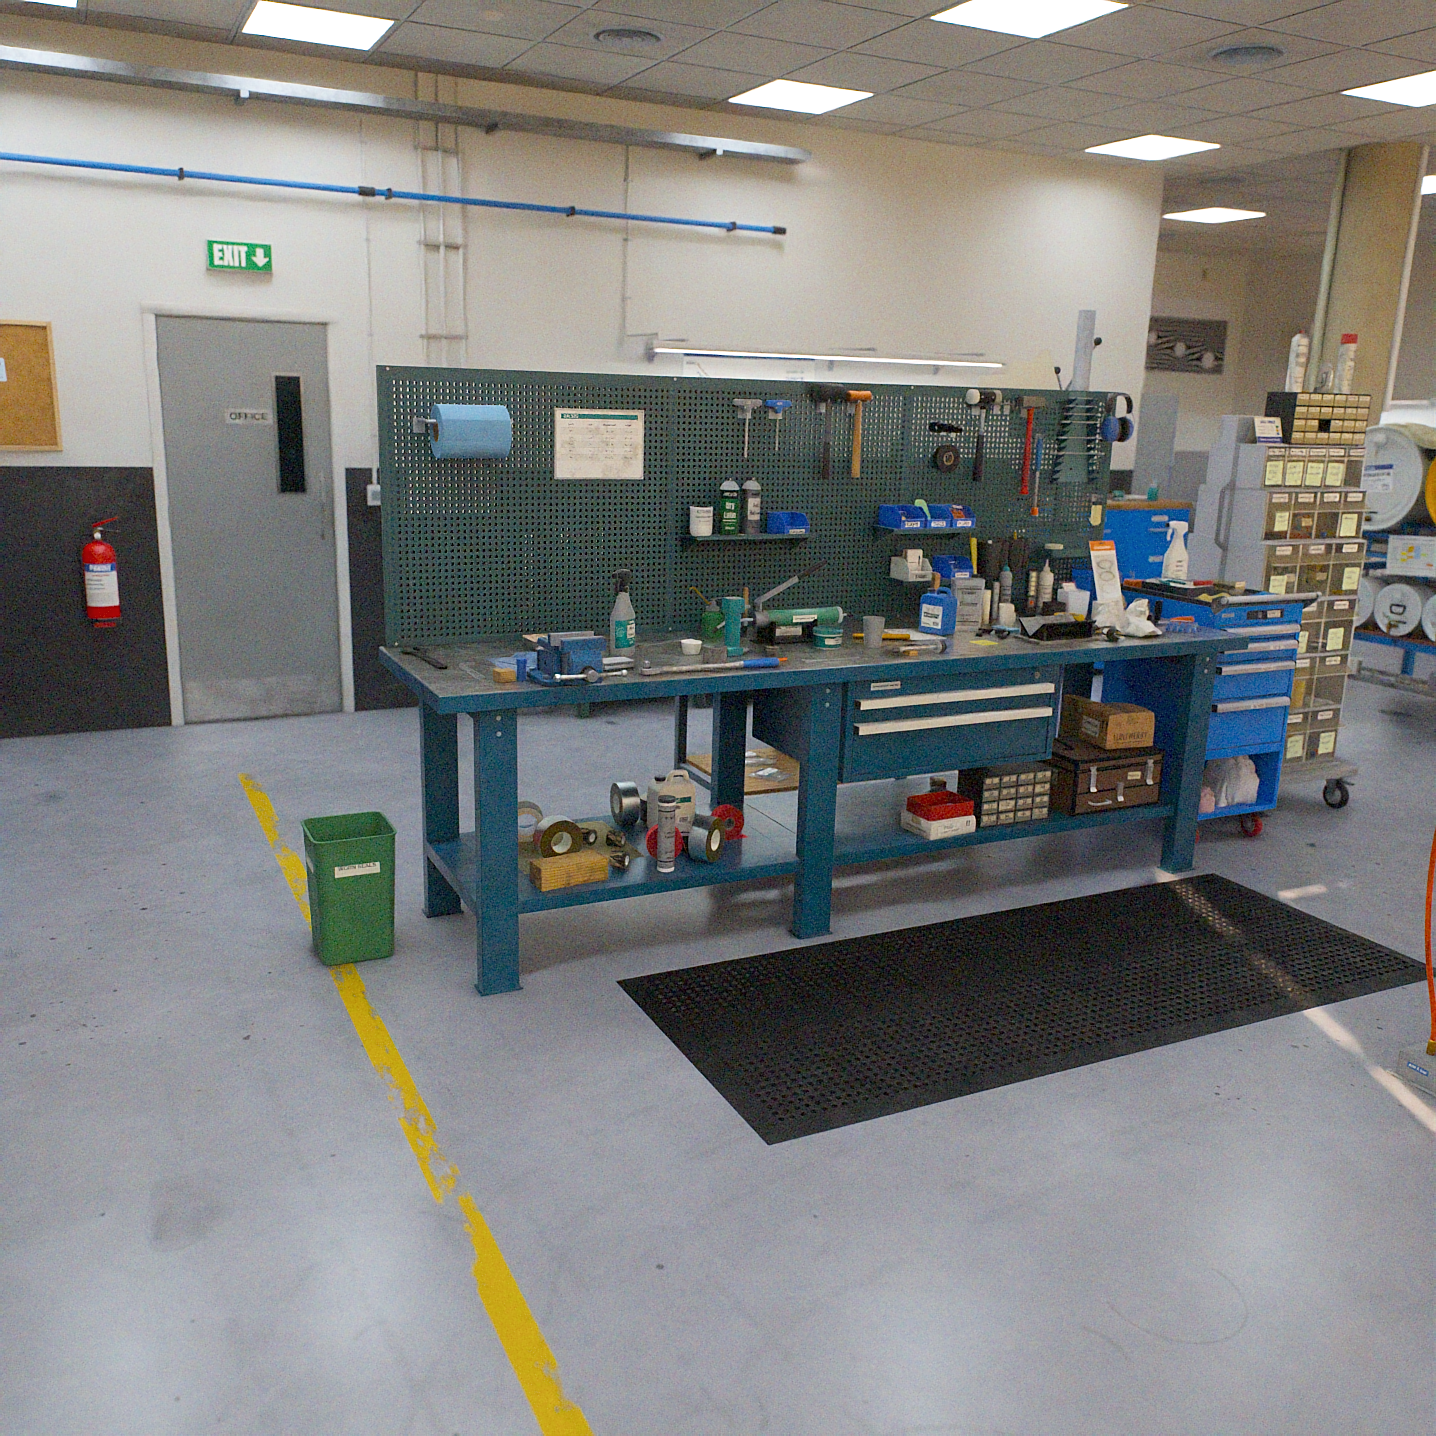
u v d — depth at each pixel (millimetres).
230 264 6239
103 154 5943
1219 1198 2908
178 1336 2398
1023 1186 2929
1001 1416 2264
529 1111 3174
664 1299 2530
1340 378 5498
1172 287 13016
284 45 6027
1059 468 5131
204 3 5404
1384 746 6924
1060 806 4756
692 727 6896
